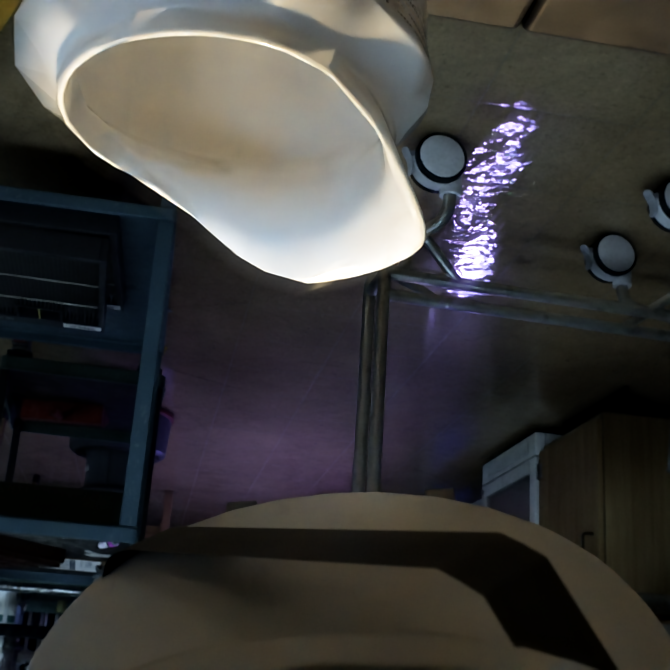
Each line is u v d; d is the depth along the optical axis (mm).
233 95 226
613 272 2435
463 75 1905
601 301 2188
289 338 3340
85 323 2420
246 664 66
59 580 2623
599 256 2440
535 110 1998
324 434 4492
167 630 96
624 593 110
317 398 3972
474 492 5447
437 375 3604
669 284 2737
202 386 3920
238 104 225
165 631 96
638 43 301
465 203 2380
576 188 2279
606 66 1850
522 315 2267
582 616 72
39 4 169
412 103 185
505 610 69
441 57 1857
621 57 1822
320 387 3832
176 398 4102
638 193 2282
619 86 1905
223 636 92
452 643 67
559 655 69
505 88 1935
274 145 222
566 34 300
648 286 2759
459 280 2128
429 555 75
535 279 2764
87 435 3862
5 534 2003
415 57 176
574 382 3578
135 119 215
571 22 294
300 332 3279
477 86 1935
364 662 65
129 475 1874
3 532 1978
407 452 4704
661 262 2612
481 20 296
